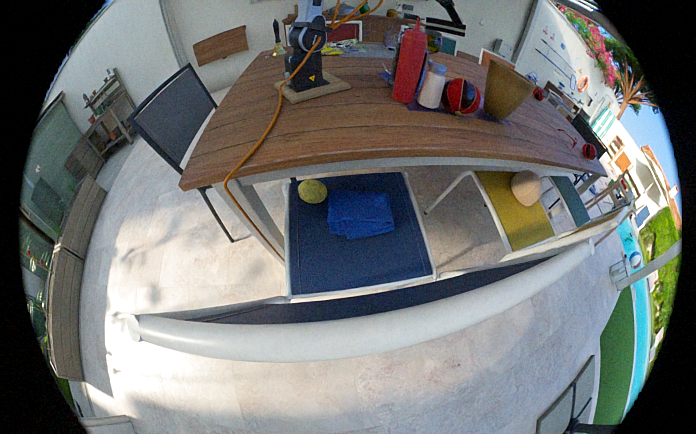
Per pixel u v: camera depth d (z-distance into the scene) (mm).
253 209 444
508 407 572
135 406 367
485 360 742
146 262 899
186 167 286
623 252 1034
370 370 751
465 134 349
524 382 632
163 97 391
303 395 679
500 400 608
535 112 561
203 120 646
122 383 416
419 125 348
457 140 334
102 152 1364
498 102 361
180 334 77
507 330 808
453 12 263
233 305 233
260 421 584
